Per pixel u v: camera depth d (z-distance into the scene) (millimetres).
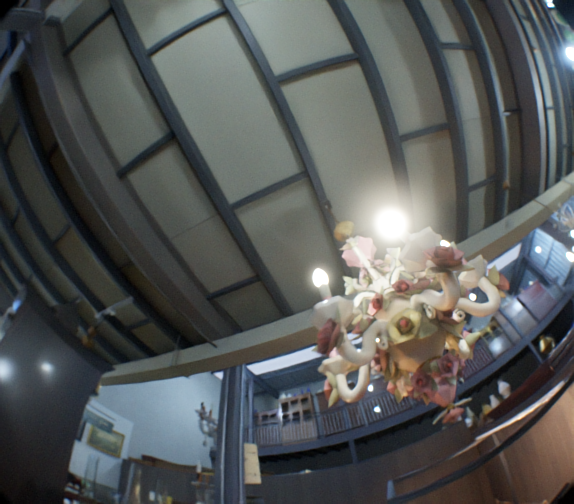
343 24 814
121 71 853
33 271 1422
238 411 1404
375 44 908
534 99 735
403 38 859
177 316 1970
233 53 930
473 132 1201
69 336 655
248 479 1080
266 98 1106
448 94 995
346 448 7061
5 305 1570
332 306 459
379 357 475
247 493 2327
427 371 380
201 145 1221
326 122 1205
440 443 1950
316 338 1552
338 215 1550
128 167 1182
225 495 824
